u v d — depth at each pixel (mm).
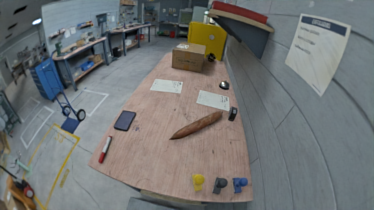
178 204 907
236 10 400
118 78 2420
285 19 282
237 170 428
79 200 666
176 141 513
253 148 468
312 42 178
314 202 99
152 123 571
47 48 1184
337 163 86
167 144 496
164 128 558
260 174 359
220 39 1314
